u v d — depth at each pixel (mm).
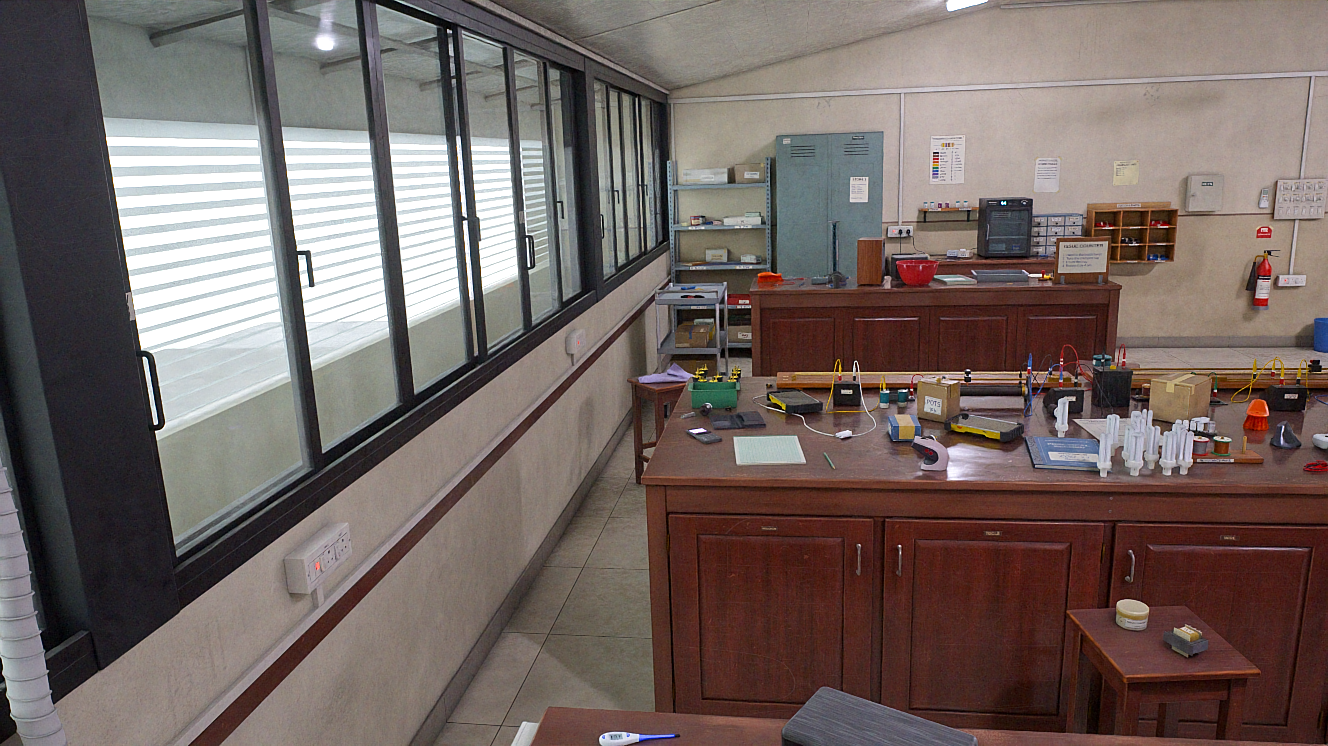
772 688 2794
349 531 2390
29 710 1291
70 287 1451
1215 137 7666
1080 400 3143
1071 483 2512
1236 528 2476
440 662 2996
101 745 1525
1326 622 2498
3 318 1383
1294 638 2524
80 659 1475
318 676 2229
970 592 2629
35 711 1297
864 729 1204
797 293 6106
